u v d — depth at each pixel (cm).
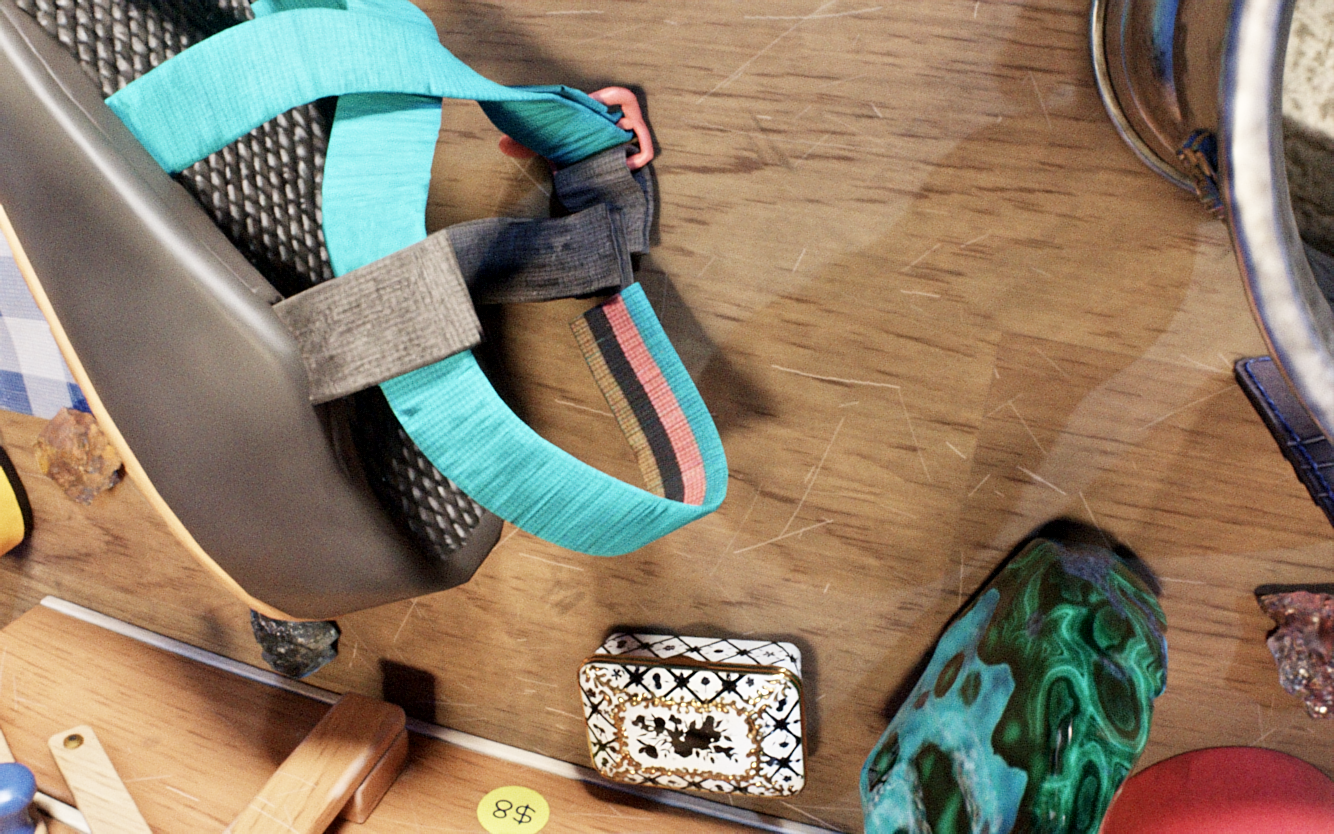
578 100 21.8
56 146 17.4
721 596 28.6
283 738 32.1
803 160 23.3
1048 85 21.2
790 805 31.0
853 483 26.1
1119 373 23.2
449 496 24.5
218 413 18.8
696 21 22.7
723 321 25.4
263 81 17.7
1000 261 22.9
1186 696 25.9
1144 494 24.1
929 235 23.2
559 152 23.6
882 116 22.4
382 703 30.8
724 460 22.1
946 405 24.6
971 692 22.3
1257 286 7.9
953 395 24.5
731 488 27.1
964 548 26.0
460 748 32.7
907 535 26.3
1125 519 24.5
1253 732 25.7
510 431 17.4
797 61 22.4
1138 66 19.1
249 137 22.4
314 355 18.0
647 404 23.4
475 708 32.9
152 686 33.5
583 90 24.0
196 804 29.0
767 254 24.4
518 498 18.3
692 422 23.0
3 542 34.4
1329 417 8.1
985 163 22.2
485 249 25.1
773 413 26.0
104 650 34.8
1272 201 7.6
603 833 30.0
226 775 30.2
